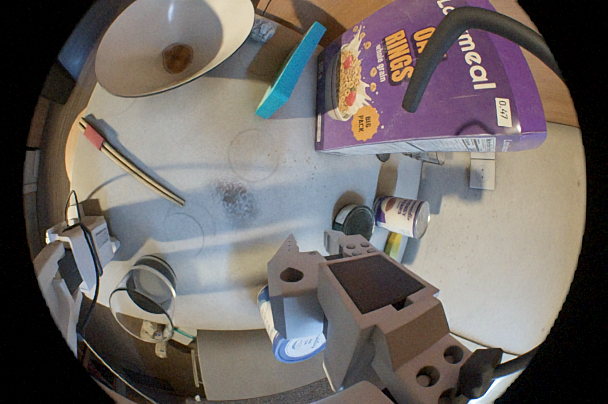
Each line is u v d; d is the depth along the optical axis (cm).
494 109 6.0
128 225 14.2
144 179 15.2
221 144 20.2
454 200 38.1
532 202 15.2
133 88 8.8
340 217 29.2
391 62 13.4
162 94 15.0
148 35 9.2
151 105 14.5
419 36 9.7
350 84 19.1
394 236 38.9
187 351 73.5
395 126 14.3
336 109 21.9
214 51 14.3
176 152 17.3
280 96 15.8
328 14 20.7
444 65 8.7
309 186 27.3
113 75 6.8
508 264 18.6
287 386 14.6
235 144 21.1
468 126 8.3
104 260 8.5
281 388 14.0
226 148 20.6
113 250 11.8
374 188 35.5
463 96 8.1
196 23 12.6
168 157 16.8
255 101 21.6
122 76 8.0
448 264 35.1
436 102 10.3
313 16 21.8
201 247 19.9
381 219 33.5
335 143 22.4
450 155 40.8
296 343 15.7
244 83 20.4
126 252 13.9
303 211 27.2
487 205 28.5
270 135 23.3
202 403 6.7
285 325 6.6
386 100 14.8
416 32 9.8
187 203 18.7
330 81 22.7
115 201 13.0
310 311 6.8
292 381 15.9
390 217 31.4
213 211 20.5
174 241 17.9
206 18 12.5
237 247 22.4
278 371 17.6
